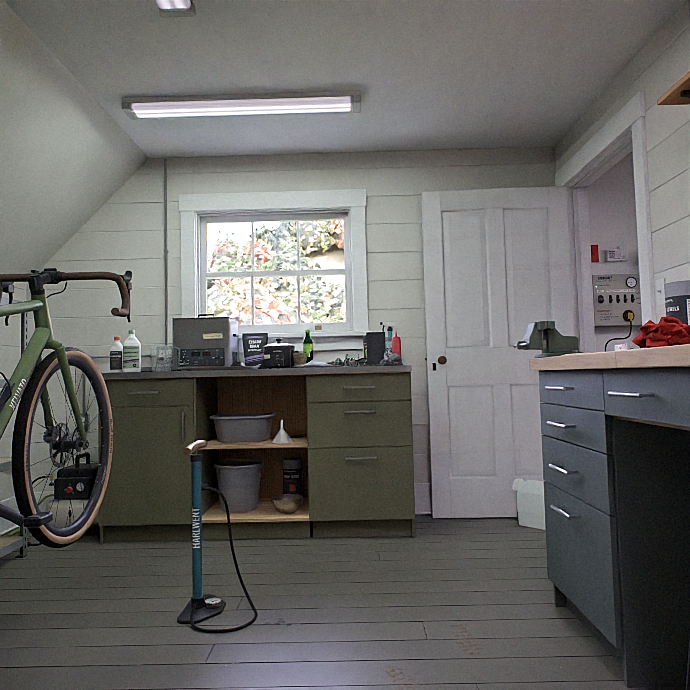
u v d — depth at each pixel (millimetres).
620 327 3778
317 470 3196
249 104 3046
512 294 3624
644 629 1642
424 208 3675
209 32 2494
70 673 1795
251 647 1938
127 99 3047
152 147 3711
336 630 2051
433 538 3160
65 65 2725
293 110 3113
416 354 3786
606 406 1674
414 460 3747
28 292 3843
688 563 1651
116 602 2362
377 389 3216
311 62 2753
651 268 2650
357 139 3667
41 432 3790
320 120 3381
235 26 2456
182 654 1901
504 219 3658
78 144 3223
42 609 2308
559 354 2051
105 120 3251
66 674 1790
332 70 2830
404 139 3685
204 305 3871
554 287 3609
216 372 3202
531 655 1835
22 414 1824
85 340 3820
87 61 2696
